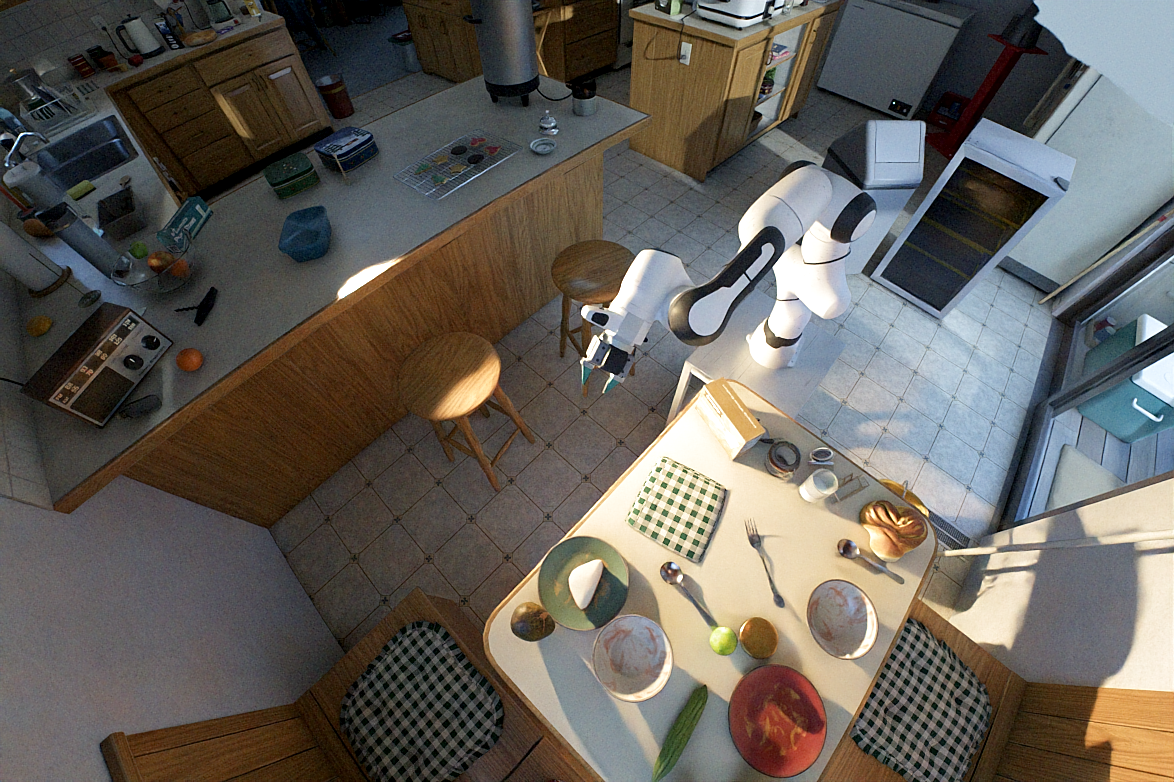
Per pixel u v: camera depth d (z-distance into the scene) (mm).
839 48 3381
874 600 831
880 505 904
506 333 2135
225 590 1100
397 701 950
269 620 1176
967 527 1620
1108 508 1097
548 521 1664
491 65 1437
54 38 2033
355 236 1183
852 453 1803
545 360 2064
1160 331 1363
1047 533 1271
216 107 2568
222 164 2789
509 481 1749
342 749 916
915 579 849
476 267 1695
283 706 922
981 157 1604
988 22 2913
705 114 2481
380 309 1454
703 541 900
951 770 856
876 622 757
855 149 1820
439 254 1509
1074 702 814
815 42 2702
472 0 1274
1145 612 811
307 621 1359
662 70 2464
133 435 847
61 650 578
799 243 2416
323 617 1464
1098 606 933
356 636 1435
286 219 1137
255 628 1090
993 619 1245
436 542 1618
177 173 2617
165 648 774
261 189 1341
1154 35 109
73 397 776
